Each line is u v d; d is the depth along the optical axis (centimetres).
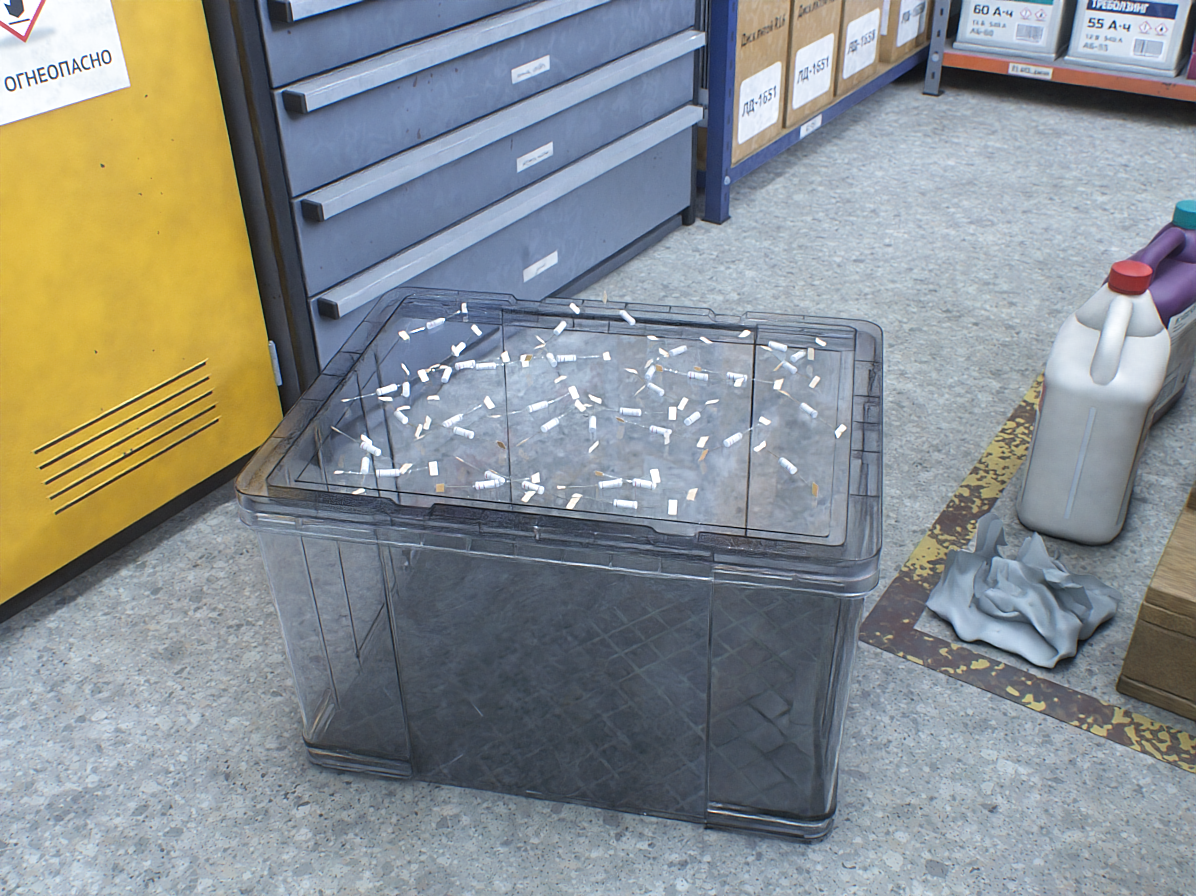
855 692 122.5
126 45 120.1
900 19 277.6
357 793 112.6
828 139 266.6
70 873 105.7
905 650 127.4
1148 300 137.6
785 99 239.4
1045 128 270.0
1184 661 115.5
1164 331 139.7
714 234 222.8
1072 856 105.1
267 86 131.9
